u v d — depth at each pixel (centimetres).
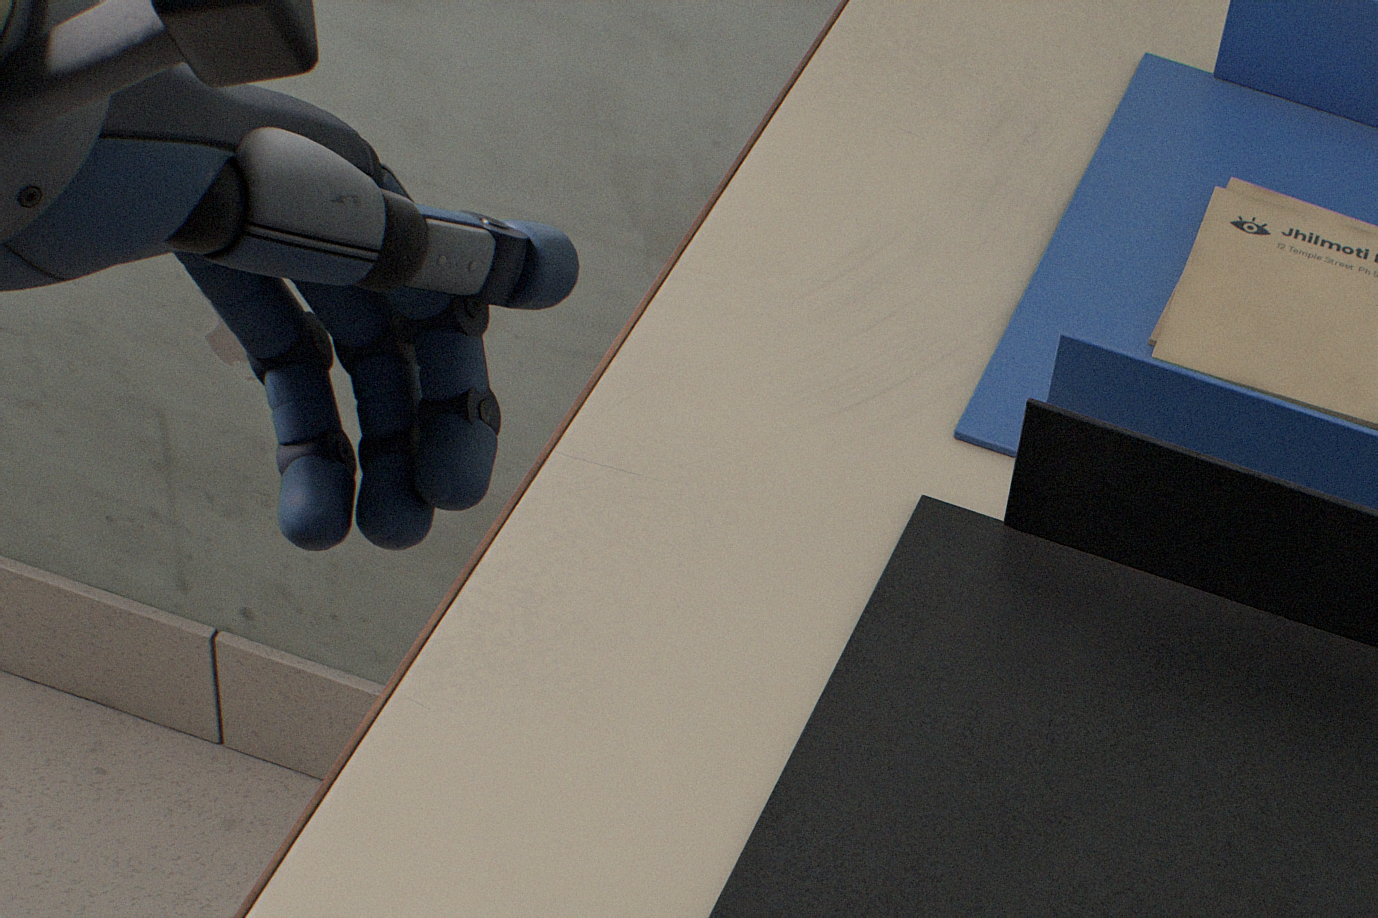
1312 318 105.5
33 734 179.9
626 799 85.9
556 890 83.2
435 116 142.6
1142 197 109.8
